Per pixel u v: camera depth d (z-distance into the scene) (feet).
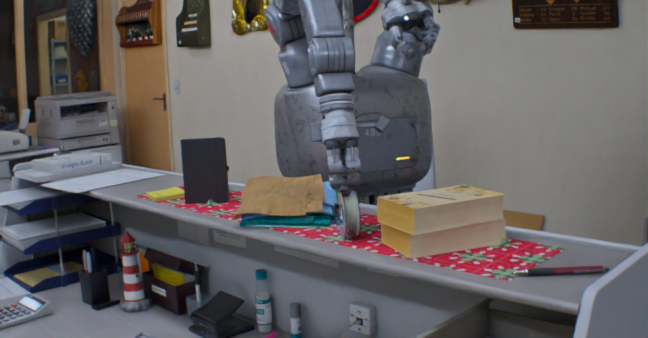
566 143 11.450
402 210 3.491
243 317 5.830
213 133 18.683
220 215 4.644
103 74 21.619
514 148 12.229
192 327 5.527
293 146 5.936
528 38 11.681
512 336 3.721
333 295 5.010
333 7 4.135
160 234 6.648
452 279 3.159
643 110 10.313
